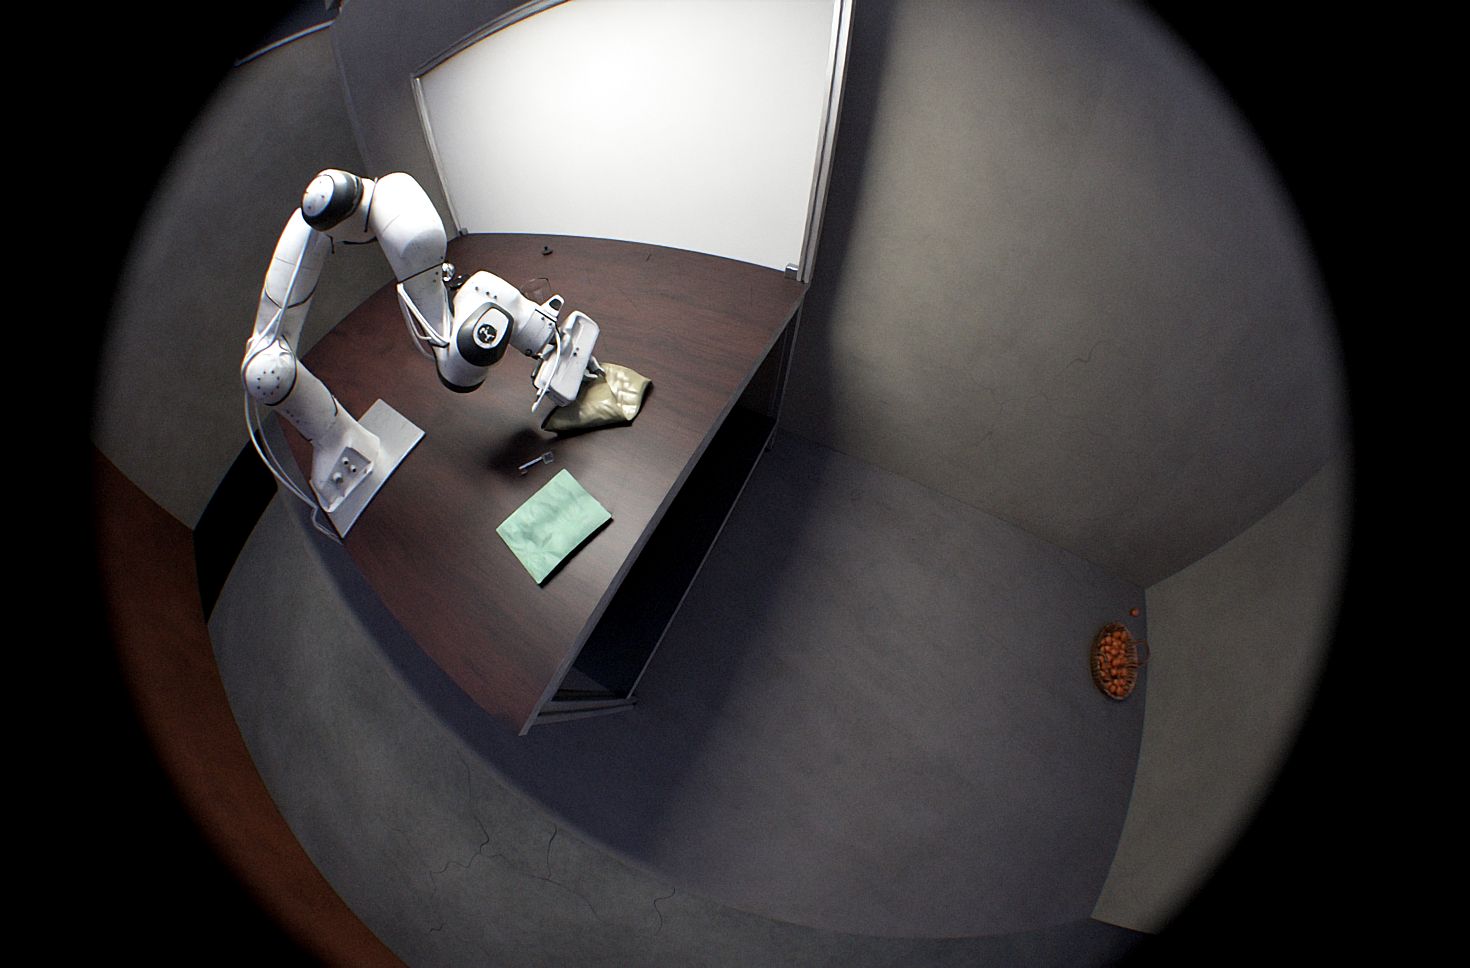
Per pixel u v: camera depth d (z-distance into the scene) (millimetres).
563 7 469
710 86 651
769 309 923
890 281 1014
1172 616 968
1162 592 1107
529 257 1154
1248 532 570
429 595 487
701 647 1253
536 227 1278
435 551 531
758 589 1379
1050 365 911
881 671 1196
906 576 1405
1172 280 450
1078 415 961
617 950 566
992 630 1254
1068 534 1367
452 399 734
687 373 773
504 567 527
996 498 1470
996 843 734
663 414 707
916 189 751
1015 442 1206
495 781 918
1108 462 993
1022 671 1139
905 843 810
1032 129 450
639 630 1062
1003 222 690
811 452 1742
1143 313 583
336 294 2299
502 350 505
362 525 544
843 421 1589
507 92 757
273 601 1099
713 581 1394
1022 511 1438
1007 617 1280
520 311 534
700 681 1185
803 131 684
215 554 1124
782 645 1261
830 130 631
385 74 664
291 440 667
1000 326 926
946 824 830
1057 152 455
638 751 1035
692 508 1299
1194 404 599
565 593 512
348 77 610
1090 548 1338
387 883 498
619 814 899
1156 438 786
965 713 1075
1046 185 540
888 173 752
